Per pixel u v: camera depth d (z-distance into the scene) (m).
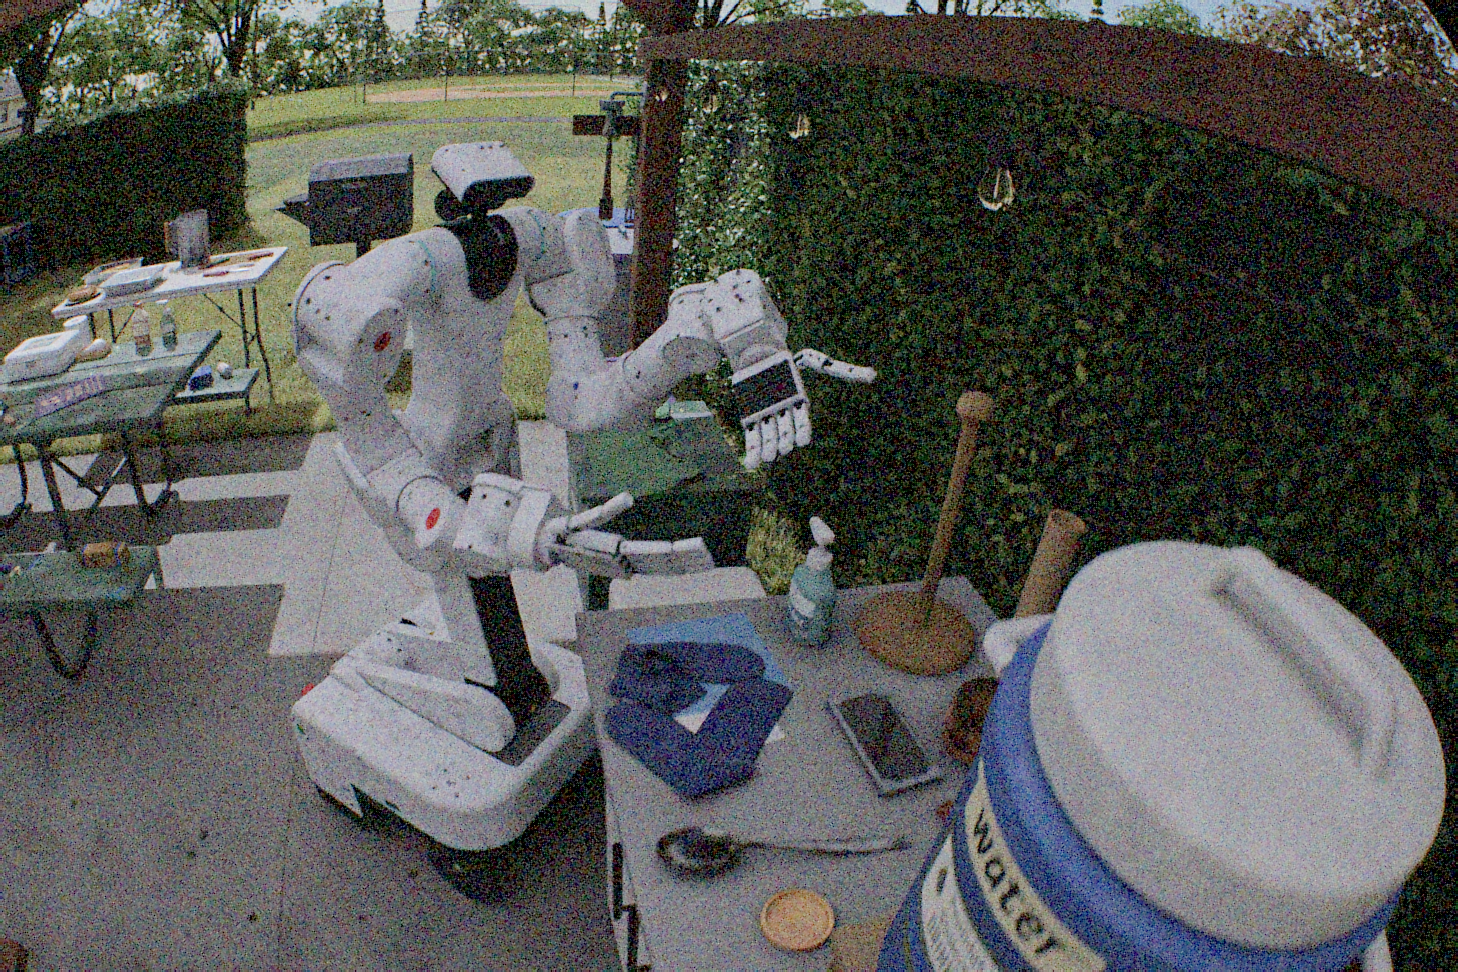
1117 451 1.321
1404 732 0.259
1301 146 0.401
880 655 1.040
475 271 1.055
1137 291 1.219
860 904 0.719
